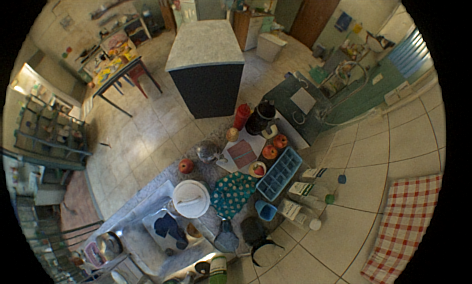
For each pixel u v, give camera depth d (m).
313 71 1.720
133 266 0.281
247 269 0.269
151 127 1.425
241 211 0.426
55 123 0.606
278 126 0.566
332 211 0.243
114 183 1.157
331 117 0.844
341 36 1.275
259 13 1.300
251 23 1.327
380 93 0.290
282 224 0.390
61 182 0.812
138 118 1.467
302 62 1.994
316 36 1.852
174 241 0.506
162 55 1.947
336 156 0.435
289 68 1.872
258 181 0.466
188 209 0.305
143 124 1.438
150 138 1.377
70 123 0.947
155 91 1.620
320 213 0.282
